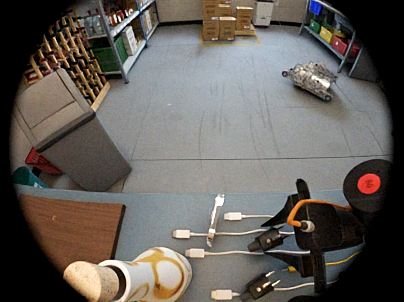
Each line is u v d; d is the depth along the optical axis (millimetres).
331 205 174
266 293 248
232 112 1738
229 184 1253
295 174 1280
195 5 3309
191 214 368
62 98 766
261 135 1534
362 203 136
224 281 287
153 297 145
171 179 1295
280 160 1364
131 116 1758
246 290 261
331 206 174
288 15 3367
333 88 1976
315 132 1535
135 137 1574
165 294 159
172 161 1396
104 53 1910
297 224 134
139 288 112
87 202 370
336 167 1296
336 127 1566
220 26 2750
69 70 1377
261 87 1994
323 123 1604
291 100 1832
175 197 393
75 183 1292
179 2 3259
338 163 1318
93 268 78
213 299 270
